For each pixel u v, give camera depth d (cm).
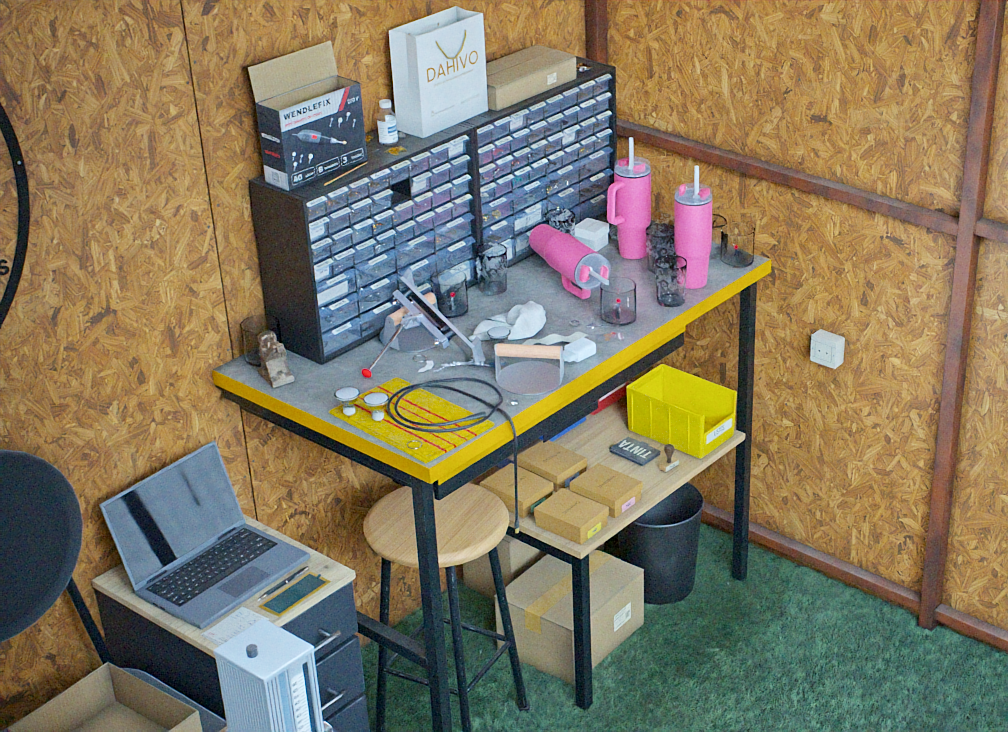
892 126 383.8
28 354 318.3
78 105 309.9
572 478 407.0
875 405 420.9
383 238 368.4
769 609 442.3
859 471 433.1
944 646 430.4
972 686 418.3
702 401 429.3
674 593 442.7
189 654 336.2
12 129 300.0
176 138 330.2
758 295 428.9
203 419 359.3
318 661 352.7
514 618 417.6
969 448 408.8
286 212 343.9
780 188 410.4
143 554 343.3
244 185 348.0
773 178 405.7
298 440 384.9
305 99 347.3
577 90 399.6
